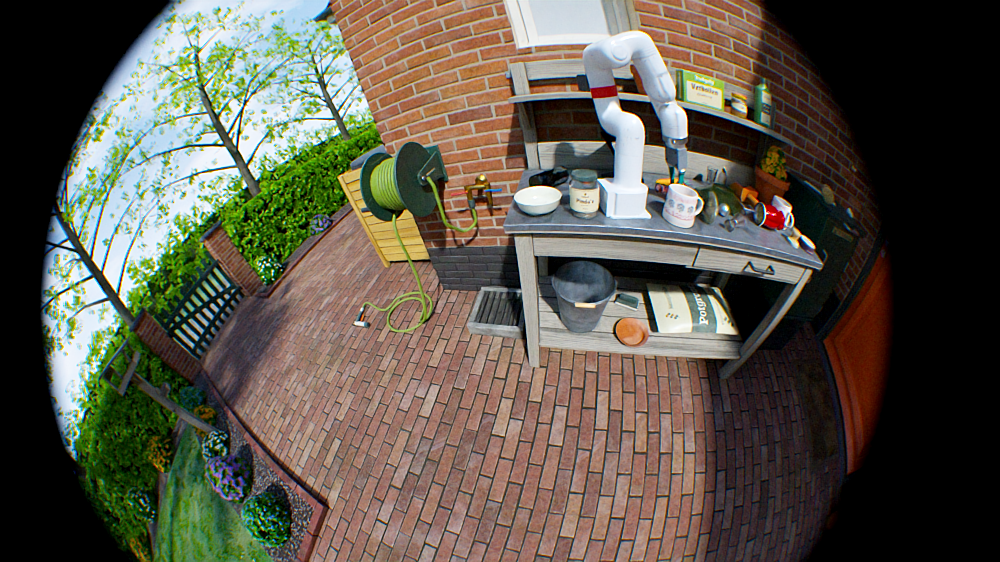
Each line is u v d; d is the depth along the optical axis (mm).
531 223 654
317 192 3862
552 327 1170
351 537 820
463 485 958
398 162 850
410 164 921
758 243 384
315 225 3596
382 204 1033
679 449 764
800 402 482
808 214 307
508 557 687
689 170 664
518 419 1122
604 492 776
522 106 684
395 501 949
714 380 887
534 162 938
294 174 3300
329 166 3942
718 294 899
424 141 1046
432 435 1163
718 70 311
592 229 596
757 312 796
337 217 4011
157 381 1387
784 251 329
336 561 717
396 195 950
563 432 1018
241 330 2446
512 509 837
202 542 569
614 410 1011
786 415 515
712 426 751
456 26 573
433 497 941
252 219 2799
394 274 2216
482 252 1504
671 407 910
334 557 734
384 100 900
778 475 361
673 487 664
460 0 468
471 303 1727
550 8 501
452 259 1620
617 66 316
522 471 946
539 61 617
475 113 882
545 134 872
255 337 2215
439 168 1103
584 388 1133
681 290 969
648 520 615
